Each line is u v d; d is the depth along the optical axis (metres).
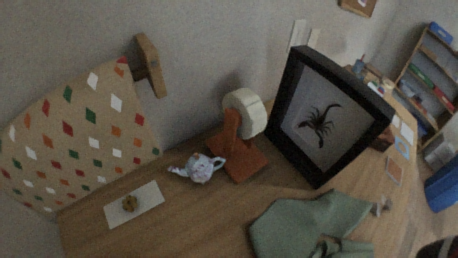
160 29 0.227
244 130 0.316
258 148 0.473
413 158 0.491
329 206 0.334
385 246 0.273
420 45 1.099
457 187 0.595
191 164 0.327
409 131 0.609
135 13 0.181
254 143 0.483
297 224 0.332
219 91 0.428
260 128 0.307
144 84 0.278
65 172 0.150
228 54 0.359
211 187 0.387
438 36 0.715
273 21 0.361
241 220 0.341
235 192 0.384
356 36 0.793
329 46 0.646
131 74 0.183
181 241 0.296
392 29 1.407
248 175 0.395
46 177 0.126
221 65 0.370
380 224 0.321
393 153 0.501
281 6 0.337
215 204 0.360
